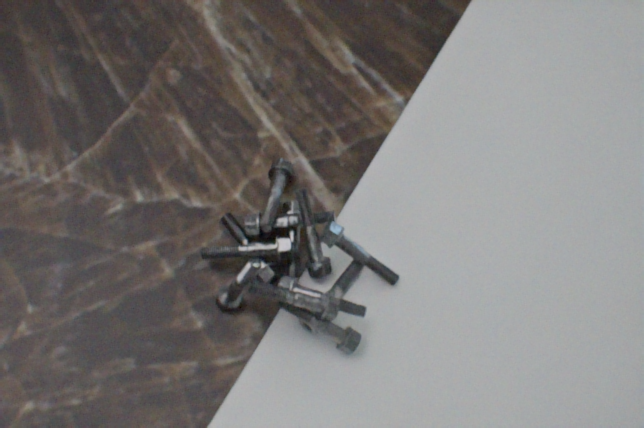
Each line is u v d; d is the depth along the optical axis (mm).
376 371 975
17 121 1038
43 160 1028
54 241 1007
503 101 1043
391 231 1009
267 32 1061
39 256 1003
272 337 984
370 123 1036
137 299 992
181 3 1070
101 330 985
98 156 1029
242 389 972
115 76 1050
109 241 1007
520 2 1070
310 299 958
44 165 1027
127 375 974
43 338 983
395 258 1003
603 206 1015
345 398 969
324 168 1024
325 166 1025
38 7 1070
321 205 1015
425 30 1061
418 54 1054
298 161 1026
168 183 1021
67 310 990
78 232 1009
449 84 1047
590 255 1002
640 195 1017
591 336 982
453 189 1020
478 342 982
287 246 981
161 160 1027
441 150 1030
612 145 1030
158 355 979
